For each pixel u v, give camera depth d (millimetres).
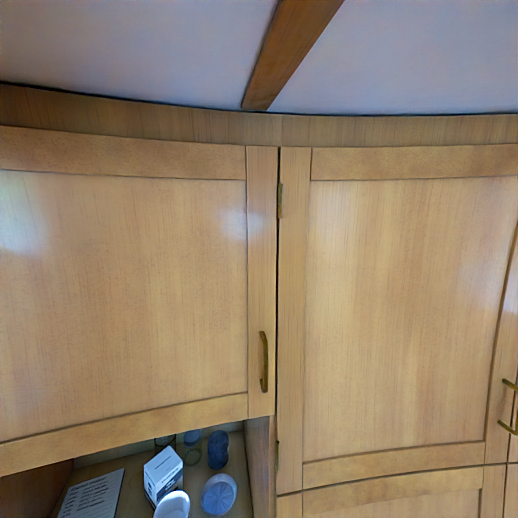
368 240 553
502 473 736
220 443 1045
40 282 457
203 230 486
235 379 562
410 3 223
